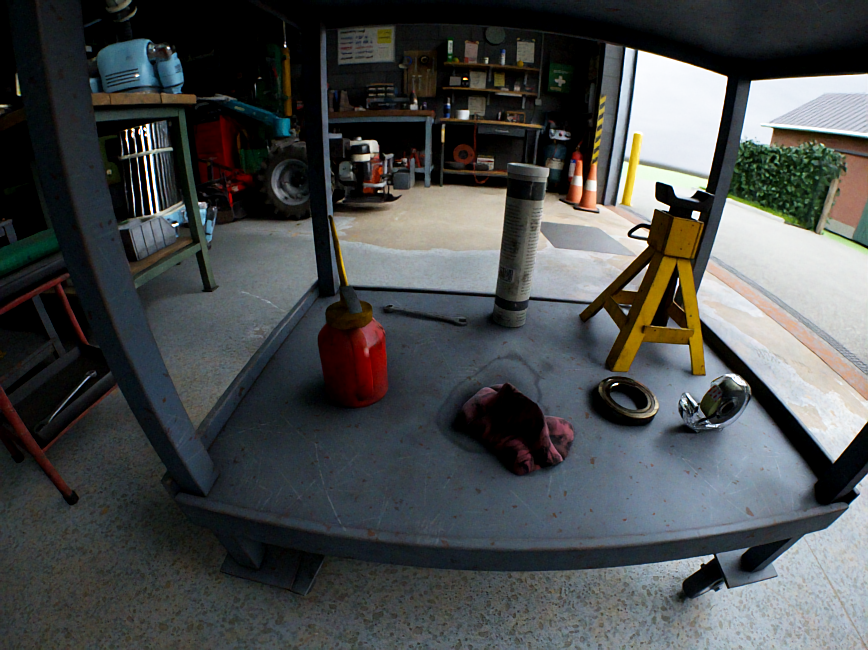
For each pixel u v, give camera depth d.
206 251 1.310
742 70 0.369
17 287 0.391
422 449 0.350
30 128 0.114
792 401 0.828
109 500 0.531
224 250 1.865
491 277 1.541
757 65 0.354
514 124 3.454
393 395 0.420
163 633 0.358
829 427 0.715
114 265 0.177
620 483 0.310
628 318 0.466
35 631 0.290
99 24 3.095
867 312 1.586
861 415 0.741
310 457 0.334
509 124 3.460
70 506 0.495
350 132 4.173
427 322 0.571
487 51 3.532
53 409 0.545
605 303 0.545
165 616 0.381
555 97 3.749
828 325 1.338
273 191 2.302
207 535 0.515
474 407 0.379
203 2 3.164
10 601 0.309
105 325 0.181
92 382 0.634
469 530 0.274
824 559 0.413
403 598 0.463
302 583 0.364
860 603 0.321
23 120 0.512
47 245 0.454
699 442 0.348
